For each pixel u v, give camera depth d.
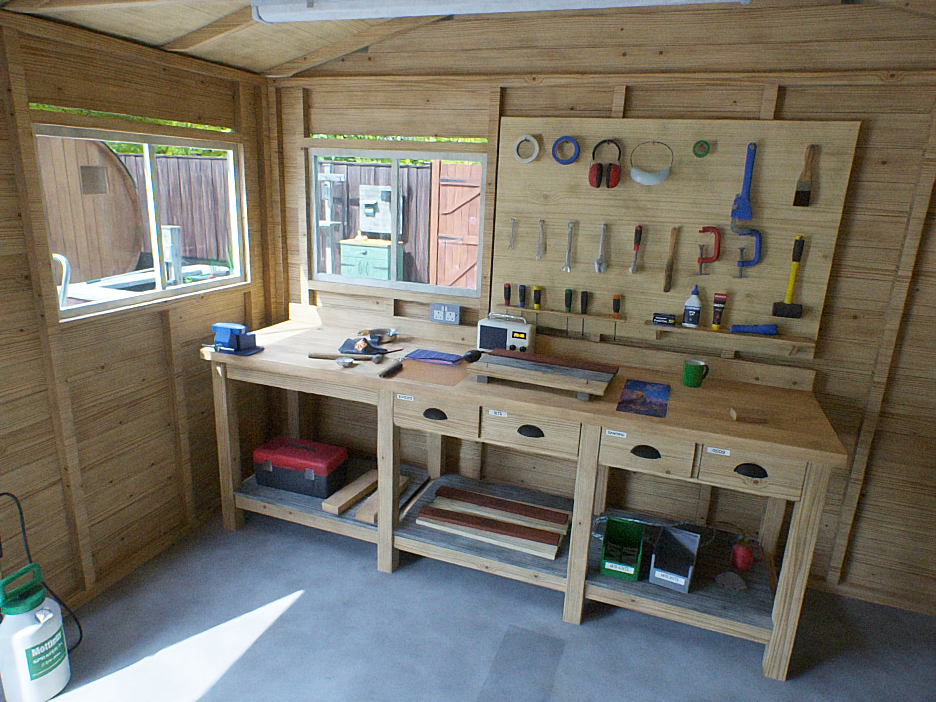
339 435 3.385
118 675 2.048
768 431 2.024
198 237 8.991
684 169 2.418
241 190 2.926
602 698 2.044
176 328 2.627
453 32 2.653
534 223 2.672
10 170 1.952
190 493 2.835
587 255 2.628
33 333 2.090
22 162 1.943
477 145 2.691
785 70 2.278
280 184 3.089
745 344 2.498
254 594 2.467
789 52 2.260
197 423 2.881
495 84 2.602
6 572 2.110
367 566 2.675
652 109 2.461
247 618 2.334
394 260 3.004
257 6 1.557
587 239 2.611
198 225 8.927
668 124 2.399
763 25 2.268
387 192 7.499
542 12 2.513
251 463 3.303
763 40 2.279
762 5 2.254
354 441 3.361
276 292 3.298
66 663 1.995
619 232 2.560
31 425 2.125
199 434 2.903
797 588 2.053
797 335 2.424
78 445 2.307
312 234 3.121
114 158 7.606
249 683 2.040
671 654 2.251
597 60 2.487
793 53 2.257
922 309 2.313
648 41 2.408
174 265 5.011
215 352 2.621
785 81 2.248
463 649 2.229
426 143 2.768
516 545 2.486
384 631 2.299
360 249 7.520
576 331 2.788
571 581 2.340
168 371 2.659
